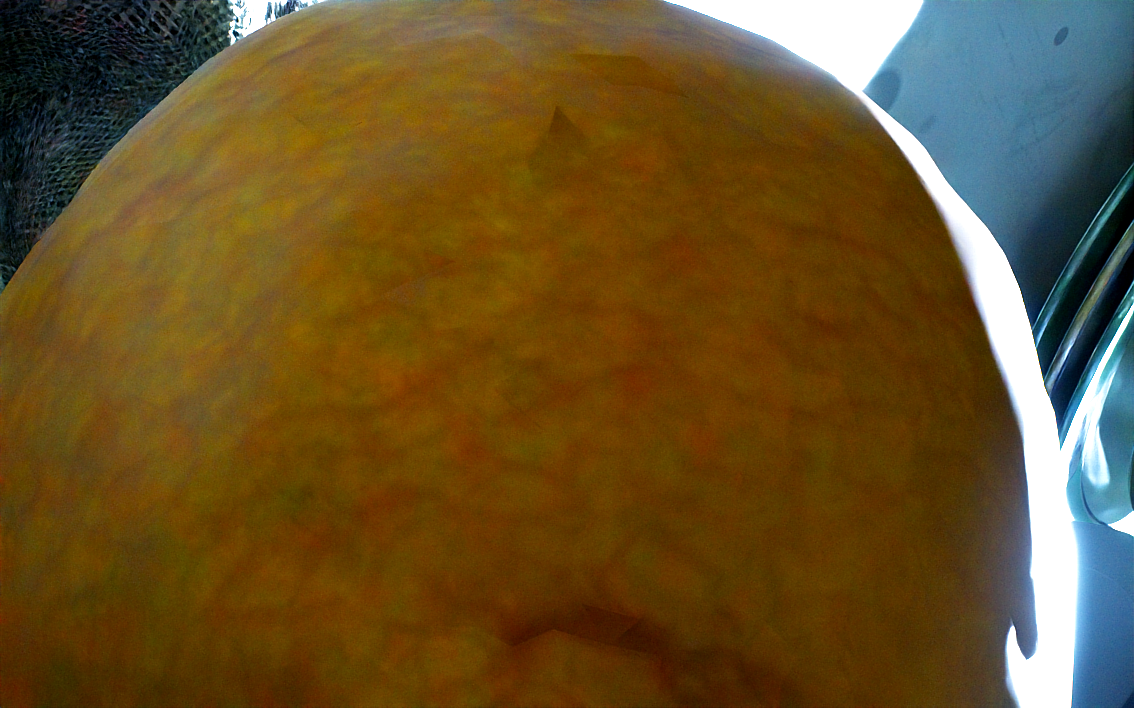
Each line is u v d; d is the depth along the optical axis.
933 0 0.422
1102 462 0.564
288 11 0.288
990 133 0.470
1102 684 0.376
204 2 0.251
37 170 0.266
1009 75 0.460
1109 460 0.570
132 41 0.260
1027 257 0.519
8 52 0.276
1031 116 0.478
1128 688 0.374
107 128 0.279
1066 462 0.517
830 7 0.400
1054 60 0.469
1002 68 0.456
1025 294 0.531
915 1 0.418
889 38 0.420
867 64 0.420
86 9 0.249
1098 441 0.556
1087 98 0.491
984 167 0.477
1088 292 0.490
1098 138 0.507
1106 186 0.525
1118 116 0.507
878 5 0.410
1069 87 0.481
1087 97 0.490
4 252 0.261
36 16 0.280
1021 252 0.516
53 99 0.275
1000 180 0.486
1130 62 0.494
